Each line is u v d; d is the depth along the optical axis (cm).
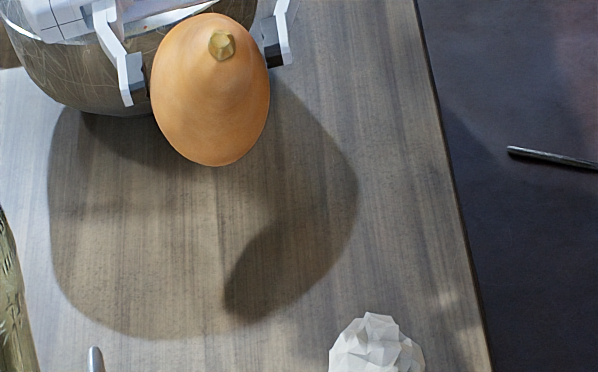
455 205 107.2
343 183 110.9
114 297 105.6
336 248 105.8
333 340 99.4
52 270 108.7
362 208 108.5
